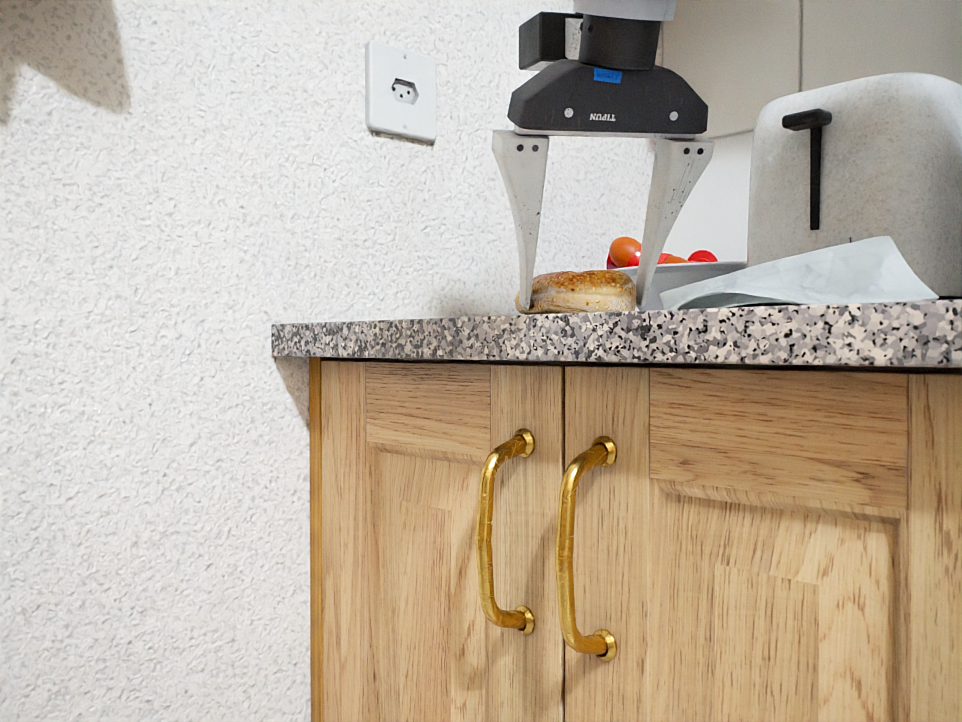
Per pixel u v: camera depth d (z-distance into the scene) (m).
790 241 0.728
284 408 0.827
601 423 0.586
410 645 0.737
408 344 0.669
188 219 0.760
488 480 0.608
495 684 0.662
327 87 0.856
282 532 0.826
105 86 0.711
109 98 0.714
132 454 0.729
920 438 0.440
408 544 0.738
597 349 0.537
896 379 0.449
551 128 0.560
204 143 0.770
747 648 0.512
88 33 0.702
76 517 0.699
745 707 0.513
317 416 0.832
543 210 1.068
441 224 0.957
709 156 0.605
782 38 1.100
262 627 0.813
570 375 0.605
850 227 0.690
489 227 1.006
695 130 0.587
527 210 0.588
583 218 1.119
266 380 0.813
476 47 0.990
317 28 0.847
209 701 0.778
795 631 0.491
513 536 0.647
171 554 0.753
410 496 0.737
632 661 0.570
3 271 0.661
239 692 0.798
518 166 0.571
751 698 0.511
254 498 0.806
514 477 0.645
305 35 0.838
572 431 0.605
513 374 0.645
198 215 0.767
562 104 0.555
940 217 0.678
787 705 0.495
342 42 0.867
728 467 0.519
